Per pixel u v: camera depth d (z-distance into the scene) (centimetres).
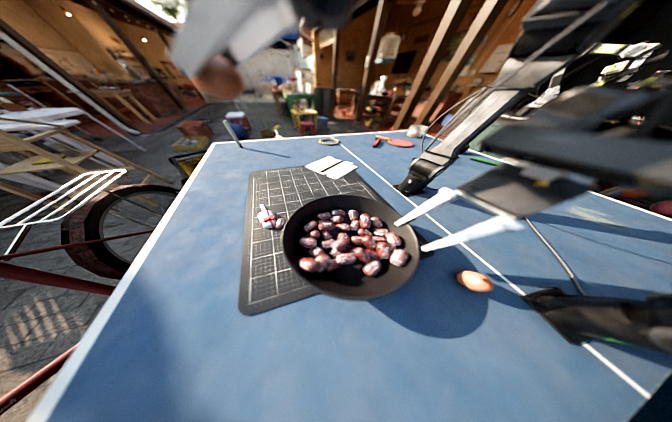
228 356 19.2
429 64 131.3
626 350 20.5
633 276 28.6
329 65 537.5
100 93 278.9
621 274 28.9
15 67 291.9
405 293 25.4
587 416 16.3
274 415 15.9
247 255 29.8
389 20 472.9
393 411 16.3
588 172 10.4
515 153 13.0
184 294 24.4
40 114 138.5
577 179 12.9
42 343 64.1
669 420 27.9
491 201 16.1
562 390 17.7
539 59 21.0
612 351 20.4
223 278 26.5
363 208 36.1
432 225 37.5
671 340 14.3
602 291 26.4
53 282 38.2
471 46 145.0
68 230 43.9
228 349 19.7
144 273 26.8
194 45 10.2
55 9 391.7
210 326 21.4
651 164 8.4
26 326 68.2
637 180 8.8
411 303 24.2
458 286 26.4
